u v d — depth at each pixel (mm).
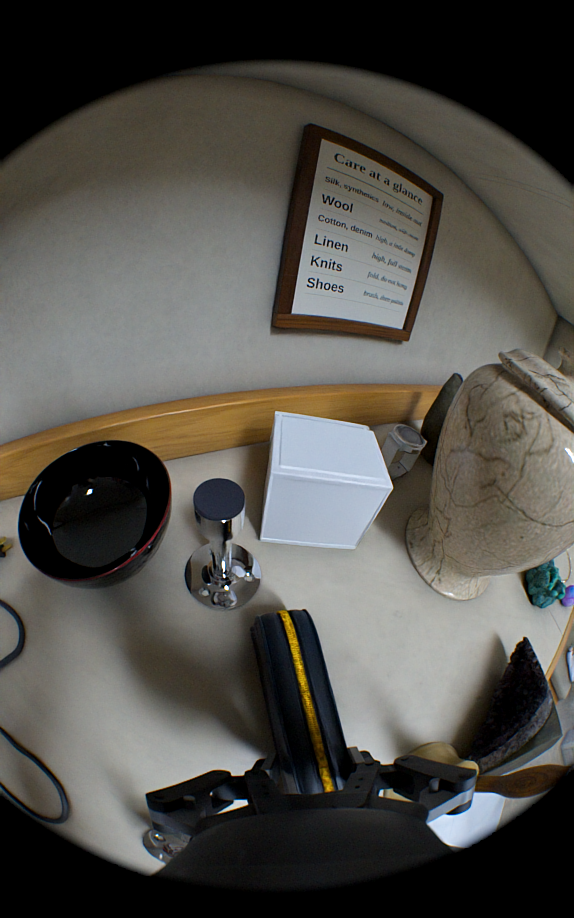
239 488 172
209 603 218
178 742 126
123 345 238
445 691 164
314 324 298
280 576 249
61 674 137
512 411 131
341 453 232
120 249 163
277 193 171
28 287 135
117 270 178
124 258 172
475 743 102
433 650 198
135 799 70
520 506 131
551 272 251
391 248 249
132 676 159
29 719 87
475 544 181
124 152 75
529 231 165
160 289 214
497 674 166
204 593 226
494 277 328
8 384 187
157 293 216
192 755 119
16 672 116
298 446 230
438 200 182
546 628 193
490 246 265
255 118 80
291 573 252
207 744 129
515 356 140
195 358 288
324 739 106
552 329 574
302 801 50
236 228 193
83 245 140
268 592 236
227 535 169
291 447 228
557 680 368
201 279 224
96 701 132
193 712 148
